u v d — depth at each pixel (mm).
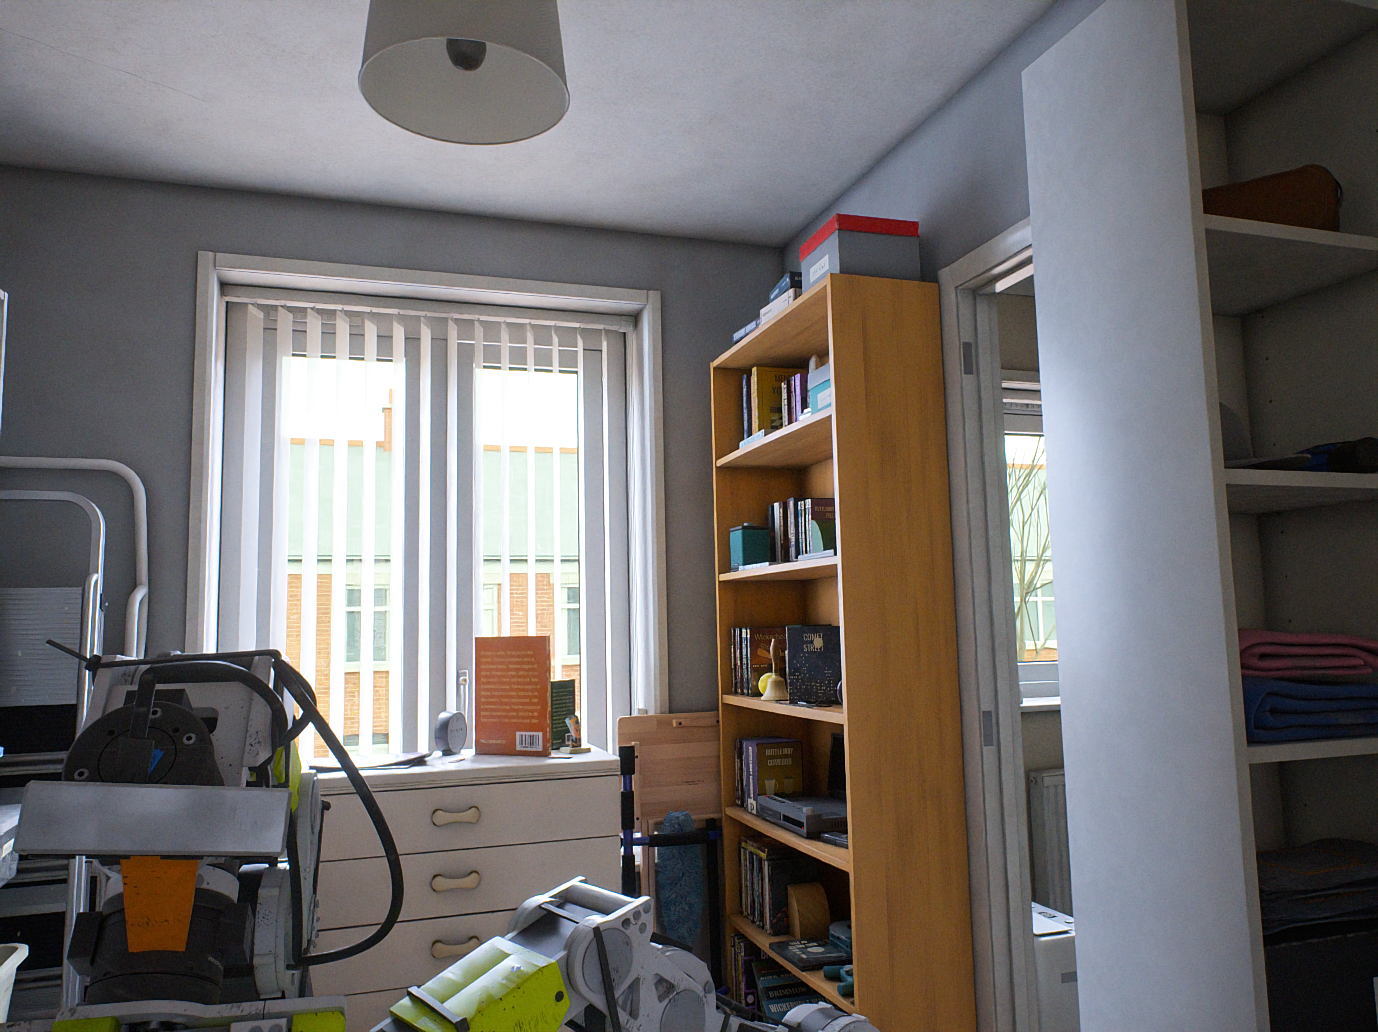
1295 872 1170
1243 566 1472
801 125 2465
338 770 2309
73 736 2412
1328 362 1386
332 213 2824
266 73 2185
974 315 2313
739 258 3208
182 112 2339
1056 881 3215
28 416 2532
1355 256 1273
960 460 2274
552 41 1435
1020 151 2098
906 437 2277
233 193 2746
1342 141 1371
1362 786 1331
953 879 2191
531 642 2538
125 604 2553
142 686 392
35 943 2326
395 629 2874
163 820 373
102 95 2258
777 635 2816
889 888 2141
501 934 2300
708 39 2095
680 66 2194
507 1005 556
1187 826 1145
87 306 2602
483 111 1630
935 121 2408
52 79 2190
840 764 2694
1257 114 1501
